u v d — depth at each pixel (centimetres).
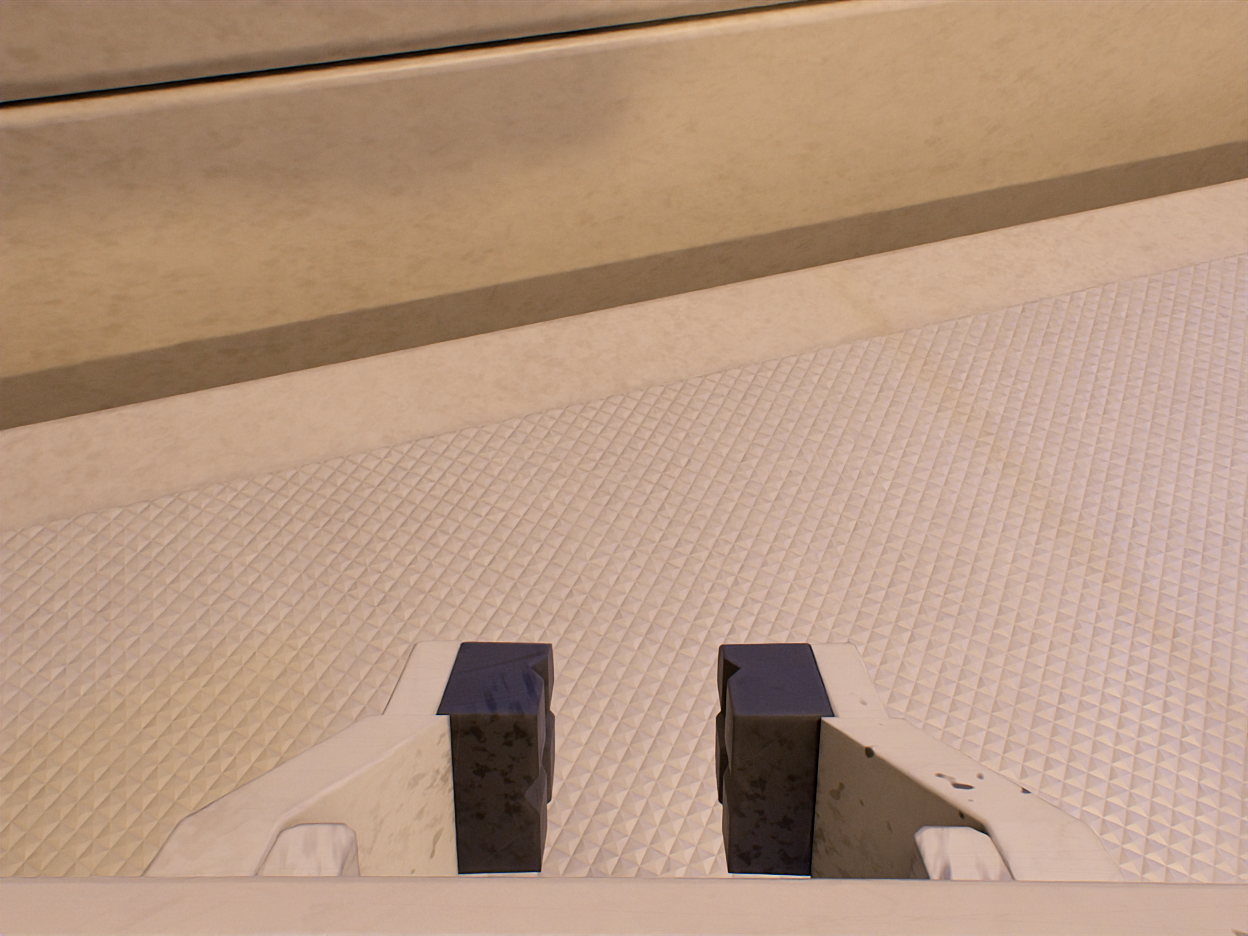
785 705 9.3
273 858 7.0
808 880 5.9
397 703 9.3
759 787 9.4
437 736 9.0
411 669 9.9
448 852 9.4
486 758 9.3
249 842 7.2
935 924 5.5
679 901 5.7
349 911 5.6
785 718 9.1
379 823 8.4
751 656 10.2
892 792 8.4
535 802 9.5
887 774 8.4
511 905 5.6
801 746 9.2
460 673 9.8
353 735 8.7
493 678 9.8
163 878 5.9
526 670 9.9
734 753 9.3
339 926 5.4
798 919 5.5
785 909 5.6
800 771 9.3
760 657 10.2
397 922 5.5
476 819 9.5
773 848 9.6
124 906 5.6
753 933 5.4
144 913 5.5
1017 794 7.9
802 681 9.7
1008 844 7.2
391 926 5.4
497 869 9.6
